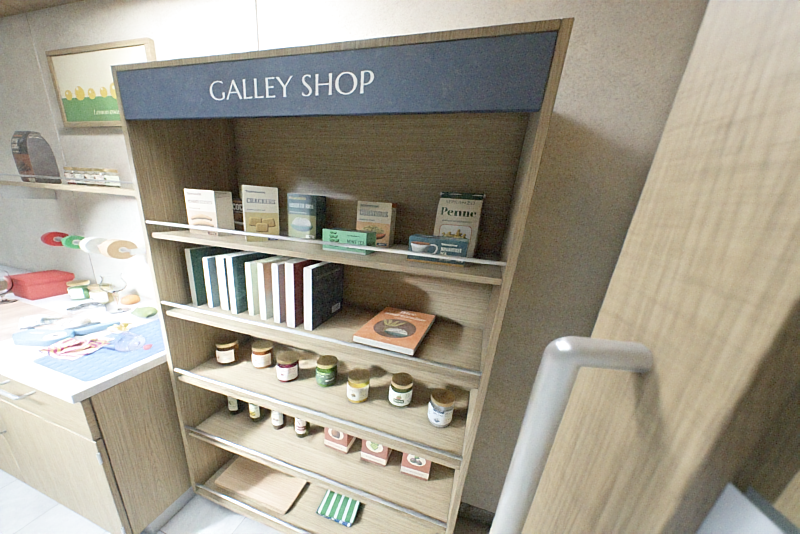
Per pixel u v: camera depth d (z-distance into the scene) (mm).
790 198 110
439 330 881
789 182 111
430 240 627
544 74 429
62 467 944
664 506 145
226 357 1030
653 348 164
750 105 129
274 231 793
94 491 917
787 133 114
